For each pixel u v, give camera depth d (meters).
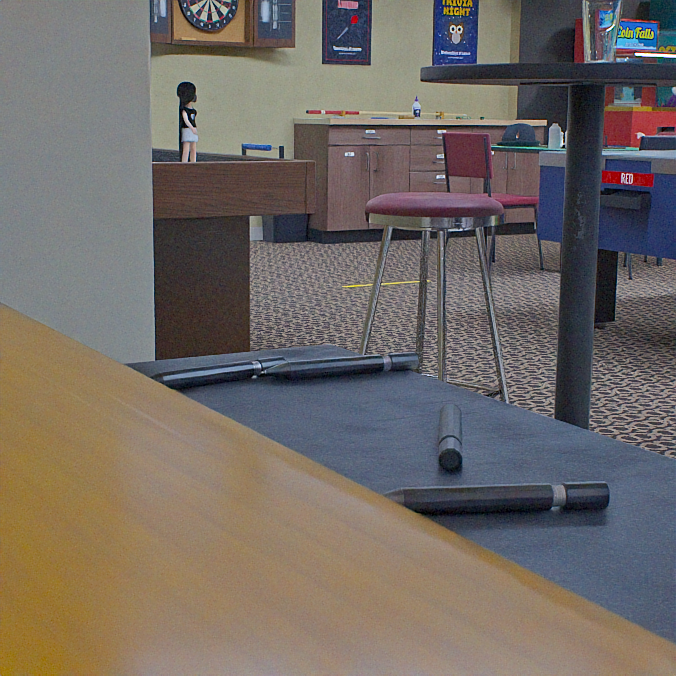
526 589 0.145
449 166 7.630
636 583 0.536
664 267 7.894
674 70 2.262
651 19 10.529
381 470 0.700
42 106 0.953
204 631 0.132
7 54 0.933
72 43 0.957
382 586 0.145
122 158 0.992
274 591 0.143
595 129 2.581
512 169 9.705
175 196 4.092
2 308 0.345
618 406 4.134
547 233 5.503
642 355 5.011
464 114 9.892
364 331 3.188
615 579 0.541
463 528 0.605
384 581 0.146
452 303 6.313
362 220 9.093
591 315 2.660
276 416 0.821
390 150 9.116
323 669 0.123
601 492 0.631
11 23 0.931
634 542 0.588
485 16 9.977
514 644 0.129
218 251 4.577
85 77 0.966
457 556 0.155
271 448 0.205
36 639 0.129
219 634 0.131
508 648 0.129
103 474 0.188
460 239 9.481
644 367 4.775
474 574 0.149
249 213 4.238
